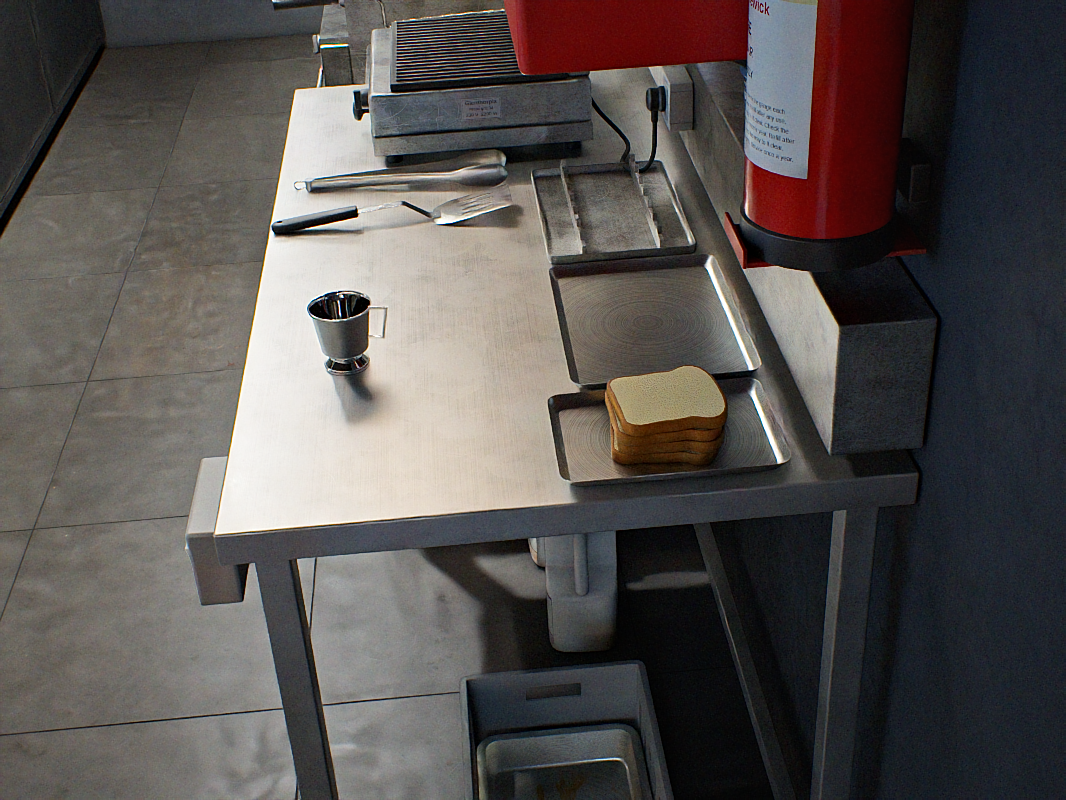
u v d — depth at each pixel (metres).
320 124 2.343
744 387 1.561
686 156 2.150
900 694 1.570
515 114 2.138
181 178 4.506
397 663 2.528
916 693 1.509
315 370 1.653
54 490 3.045
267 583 1.452
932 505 1.403
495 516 1.405
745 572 2.448
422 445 1.507
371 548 1.413
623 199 2.021
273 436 1.536
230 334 3.605
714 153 1.873
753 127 1.296
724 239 1.899
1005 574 1.221
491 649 2.548
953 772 1.408
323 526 1.394
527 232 1.947
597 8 1.360
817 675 1.967
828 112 1.238
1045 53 1.051
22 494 3.038
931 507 1.406
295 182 2.102
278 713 2.435
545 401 1.571
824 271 1.317
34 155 4.547
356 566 2.771
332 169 2.174
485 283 1.822
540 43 1.373
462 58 2.189
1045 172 1.068
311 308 1.626
